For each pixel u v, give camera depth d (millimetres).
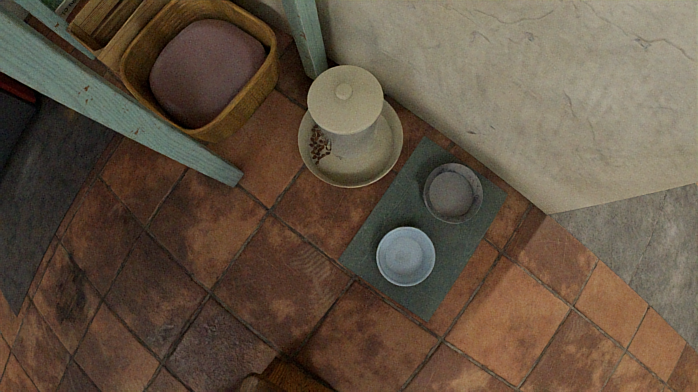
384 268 693
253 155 756
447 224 726
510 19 345
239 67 730
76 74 244
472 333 692
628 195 444
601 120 371
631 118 327
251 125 768
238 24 758
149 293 707
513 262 718
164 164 756
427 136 760
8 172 757
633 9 220
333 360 685
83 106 274
